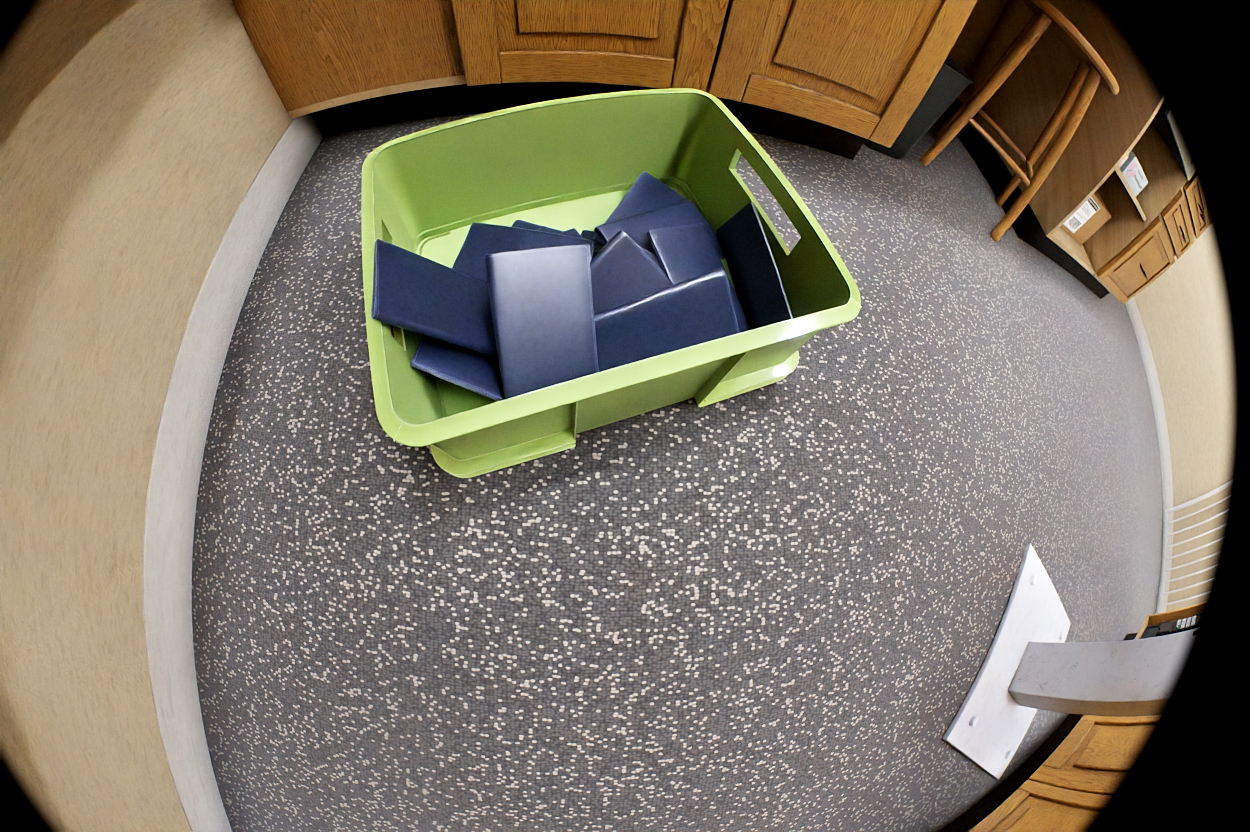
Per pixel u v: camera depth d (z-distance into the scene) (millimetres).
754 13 350
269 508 422
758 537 418
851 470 439
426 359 360
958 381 478
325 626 382
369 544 414
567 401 284
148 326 328
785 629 385
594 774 336
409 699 361
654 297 378
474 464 402
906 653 361
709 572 408
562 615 396
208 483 428
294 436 451
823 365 482
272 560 403
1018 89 402
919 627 370
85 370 230
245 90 386
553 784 332
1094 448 432
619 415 422
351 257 531
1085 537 369
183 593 361
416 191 444
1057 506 401
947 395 471
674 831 304
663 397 408
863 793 294
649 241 443
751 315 447
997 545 394
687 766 336
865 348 491
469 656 380
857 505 426
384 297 301
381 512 426
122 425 292
